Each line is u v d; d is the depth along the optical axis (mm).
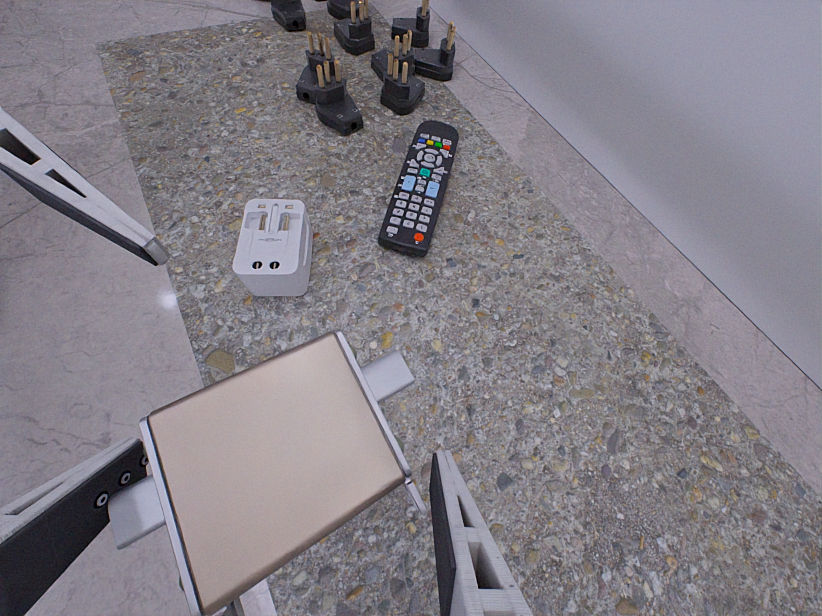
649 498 239
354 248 306
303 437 78
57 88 356
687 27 272
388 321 277
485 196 354
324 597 195
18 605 59
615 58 328
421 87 398
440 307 289
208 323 260
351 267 297
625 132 349
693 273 340
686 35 275
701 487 246
